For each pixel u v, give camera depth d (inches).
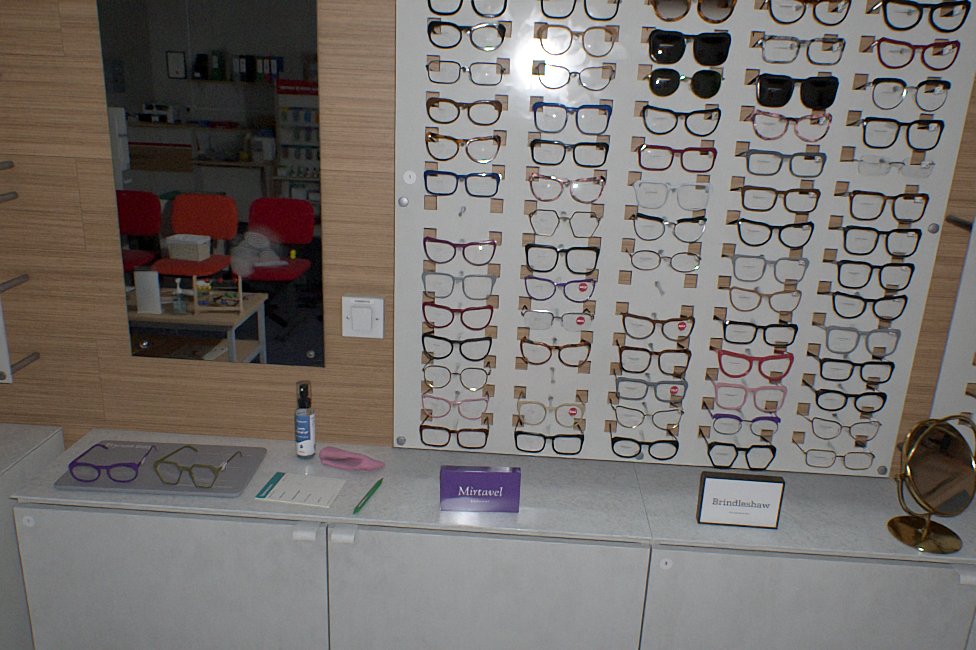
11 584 64.80
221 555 60.07
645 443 60.54
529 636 60.79
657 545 58.46
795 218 62.00
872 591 58.06
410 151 57.35
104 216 64.87
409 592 60.18
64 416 70.52
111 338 68.05
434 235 63.90
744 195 54.77
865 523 60.78
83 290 66.88
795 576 58.02
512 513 60.03
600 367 61.50
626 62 54.77
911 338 59.52
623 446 60.80
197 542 59.84
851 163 55.99
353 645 61.90
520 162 57.17
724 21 53.66
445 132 56.82
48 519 59.93
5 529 63.63
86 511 59.61
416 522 58.35
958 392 60.59
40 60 61.42
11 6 60.34
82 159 63.56
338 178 62.94
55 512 59.71
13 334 68.42
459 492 59.54
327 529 59.46
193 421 70.00
